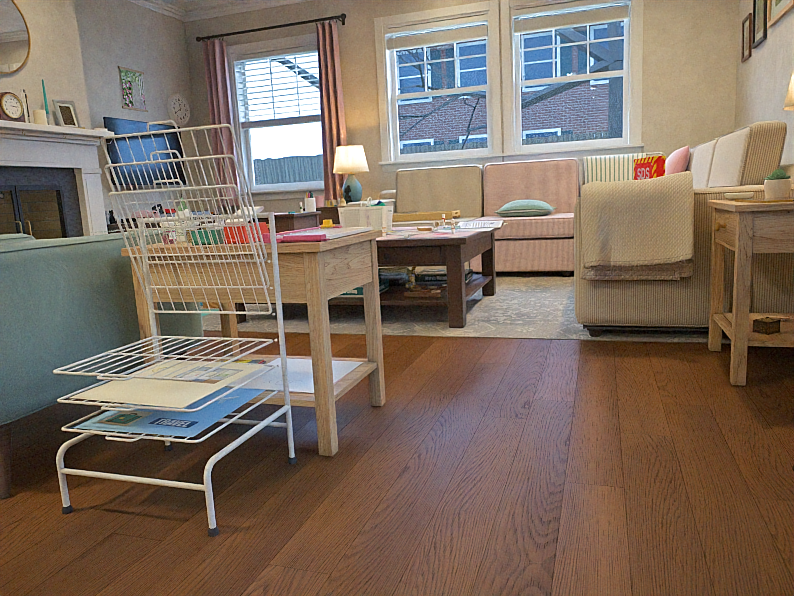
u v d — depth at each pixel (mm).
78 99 4521
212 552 1180
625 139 5192
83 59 5009
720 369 2136
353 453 1601
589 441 1597
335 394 1619
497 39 5281
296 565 1124
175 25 6089
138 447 1718
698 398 1866
